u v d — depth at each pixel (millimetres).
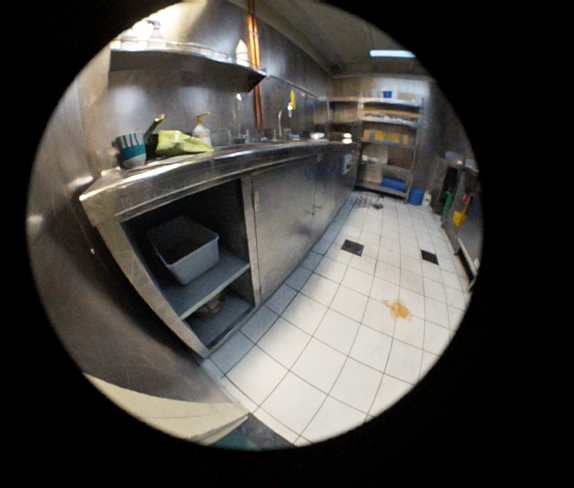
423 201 1841
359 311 767
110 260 305
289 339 699
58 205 124
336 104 2355
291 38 1139
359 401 356
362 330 661
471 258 596
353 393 397
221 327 627
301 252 975
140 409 60
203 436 90
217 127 984
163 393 119
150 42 394
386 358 486
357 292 887
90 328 90
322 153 798
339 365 533
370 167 2521
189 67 636
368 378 435
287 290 986
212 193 541
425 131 1551
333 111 2493
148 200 230
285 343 682
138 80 520
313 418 344
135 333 195
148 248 670
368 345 579
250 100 1100
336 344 630
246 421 360
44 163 97
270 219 576
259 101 1170
